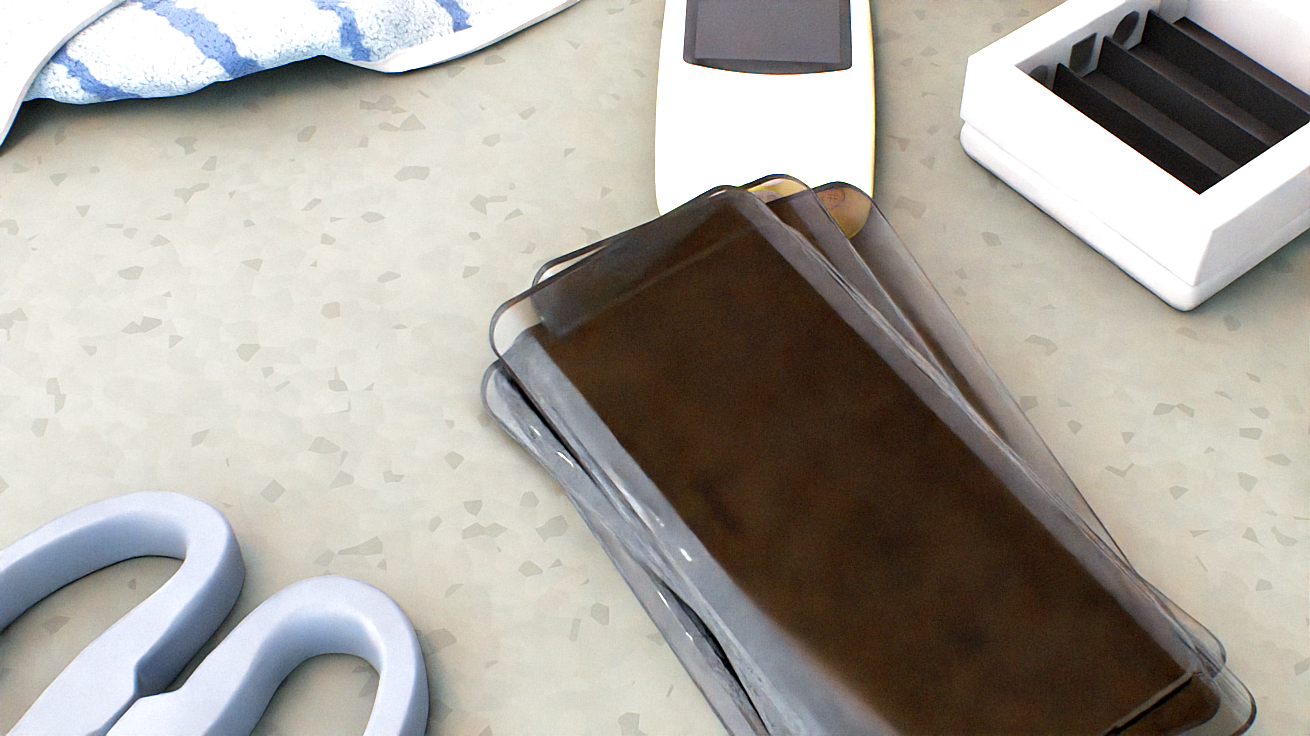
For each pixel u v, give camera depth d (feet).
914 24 1.495
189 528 1.109
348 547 1.151
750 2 1.446
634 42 1.479
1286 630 1.113
